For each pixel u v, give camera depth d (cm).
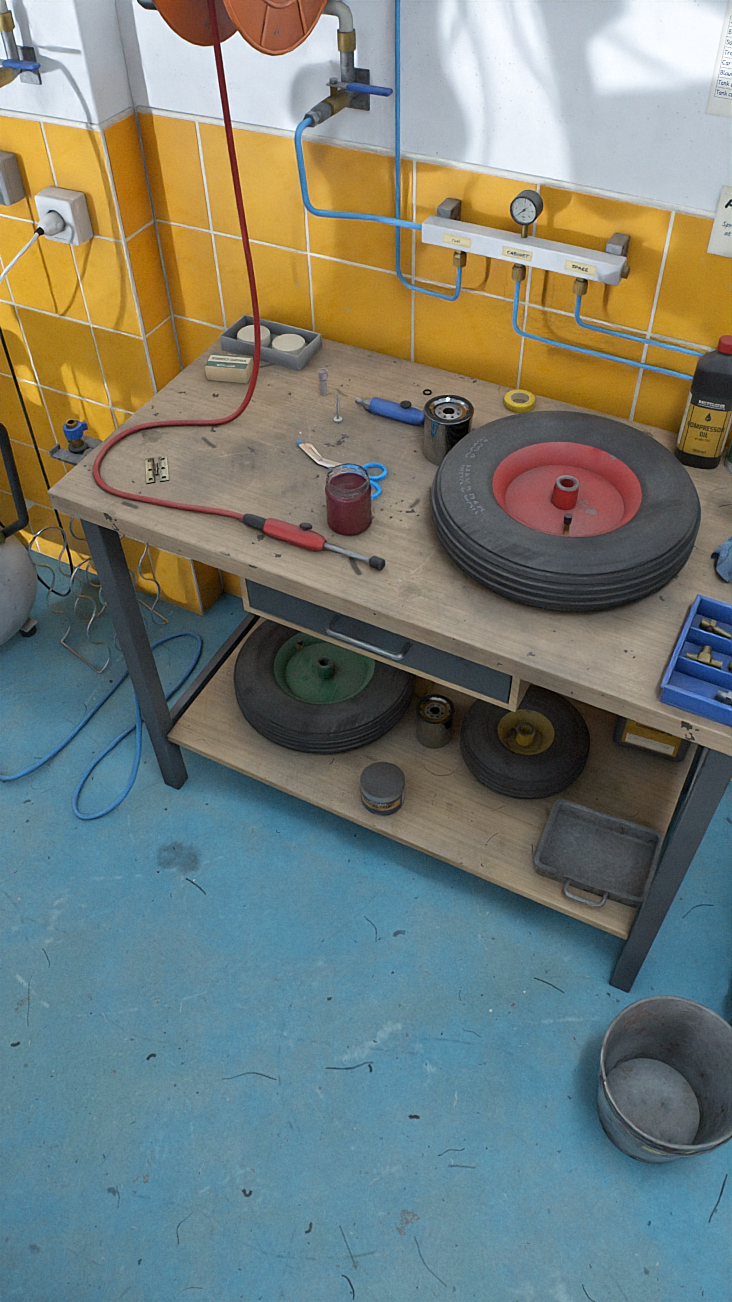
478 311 163.5
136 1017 183.2
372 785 185.6
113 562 165.0
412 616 133.0
